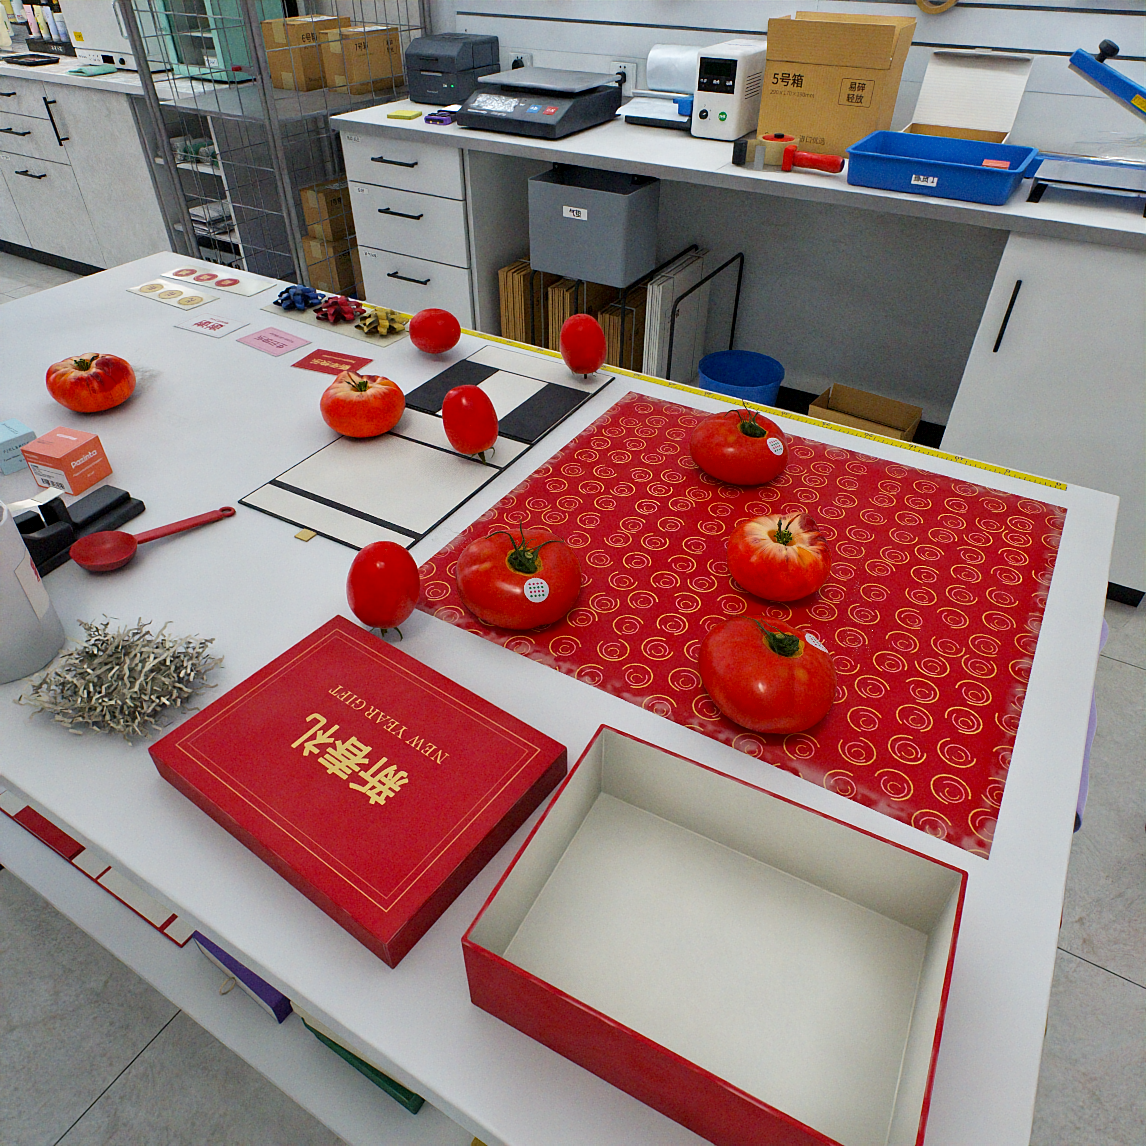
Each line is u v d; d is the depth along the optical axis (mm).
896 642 675
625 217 1985
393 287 2615
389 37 2676
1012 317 1746
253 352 1112
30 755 582
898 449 918
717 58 2027
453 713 575
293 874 488
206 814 545
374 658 616
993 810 549
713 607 708
